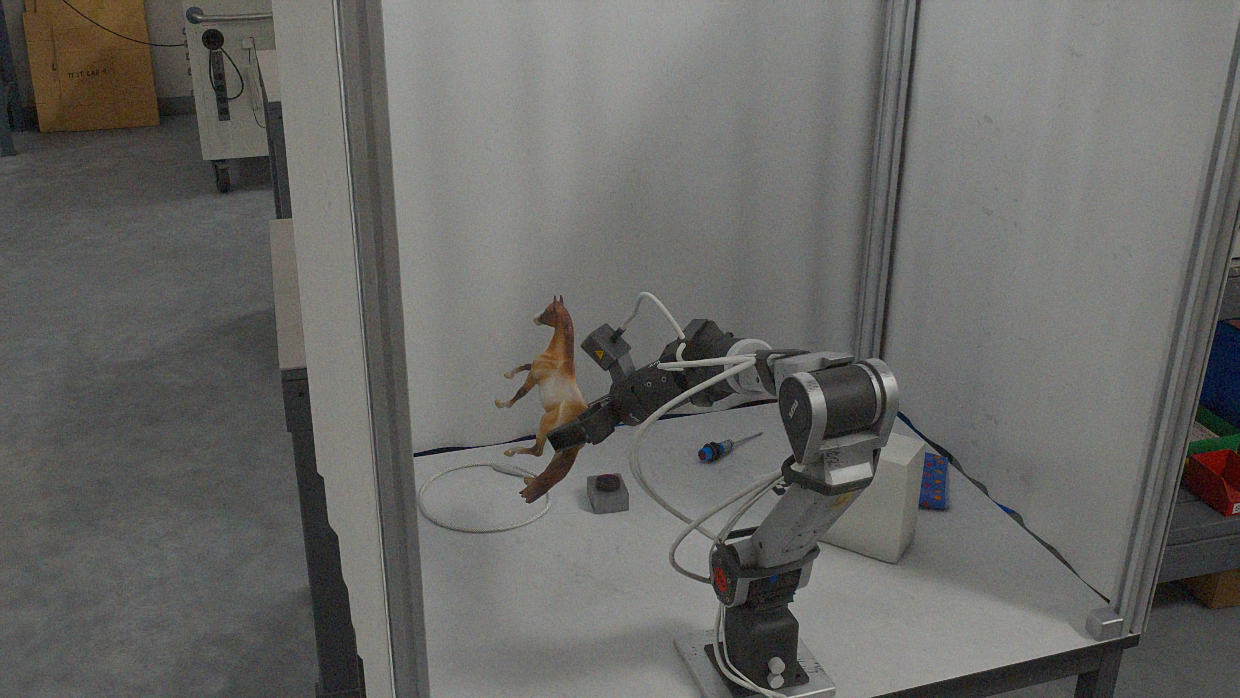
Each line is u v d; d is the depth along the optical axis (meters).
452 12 1.582
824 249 1.911
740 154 1.794
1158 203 1.344
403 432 1.040
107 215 5.182
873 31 1.780
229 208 5.274
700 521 1.179
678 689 1.361
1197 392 1.326
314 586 2.042
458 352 1.782
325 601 2.059
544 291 1.782
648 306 1.858
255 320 4.201
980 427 1.740
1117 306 1.432
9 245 4.848
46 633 2.668
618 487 1.693
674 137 1.755
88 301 4.341
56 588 2.816
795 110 1.797
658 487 1.746
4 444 3.416
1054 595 1.521
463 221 1.700
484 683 1.368
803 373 1.107
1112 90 1.401
